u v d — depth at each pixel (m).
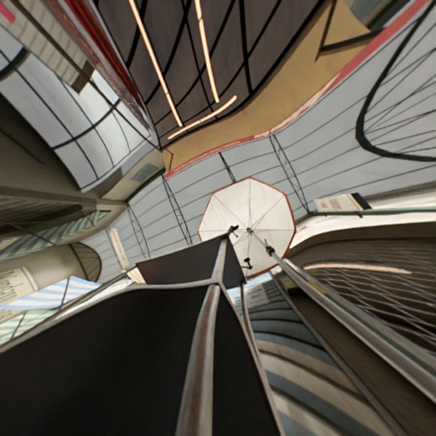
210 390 0.105
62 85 3.216
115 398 0.379
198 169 4.659
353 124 3.586
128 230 6.145
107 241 6.899
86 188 3.292
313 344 0.916
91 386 0.399
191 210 5.179
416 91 3.477
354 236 1.796
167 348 0.335
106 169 3.036
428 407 0.794
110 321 0.388
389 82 3.439
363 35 1.566
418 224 1.712
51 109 3.334
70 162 3.396
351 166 3.549
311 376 0.846
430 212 1.988
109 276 6.704
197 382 0.102
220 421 0.298
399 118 3.517
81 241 7.004
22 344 0.446
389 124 3.534
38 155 3.246
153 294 0.328
